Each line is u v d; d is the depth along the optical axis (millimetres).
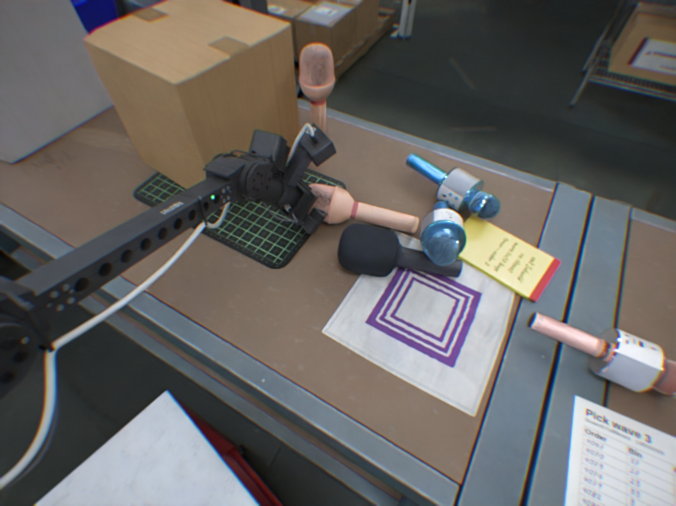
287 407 588
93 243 375
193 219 481
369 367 624
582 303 696
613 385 604
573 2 3802
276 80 768
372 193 876
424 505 569
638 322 671
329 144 641
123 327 1314
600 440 554
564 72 2952
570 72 2952
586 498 511
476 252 758
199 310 691
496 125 2529
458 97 2743
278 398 596
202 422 881
